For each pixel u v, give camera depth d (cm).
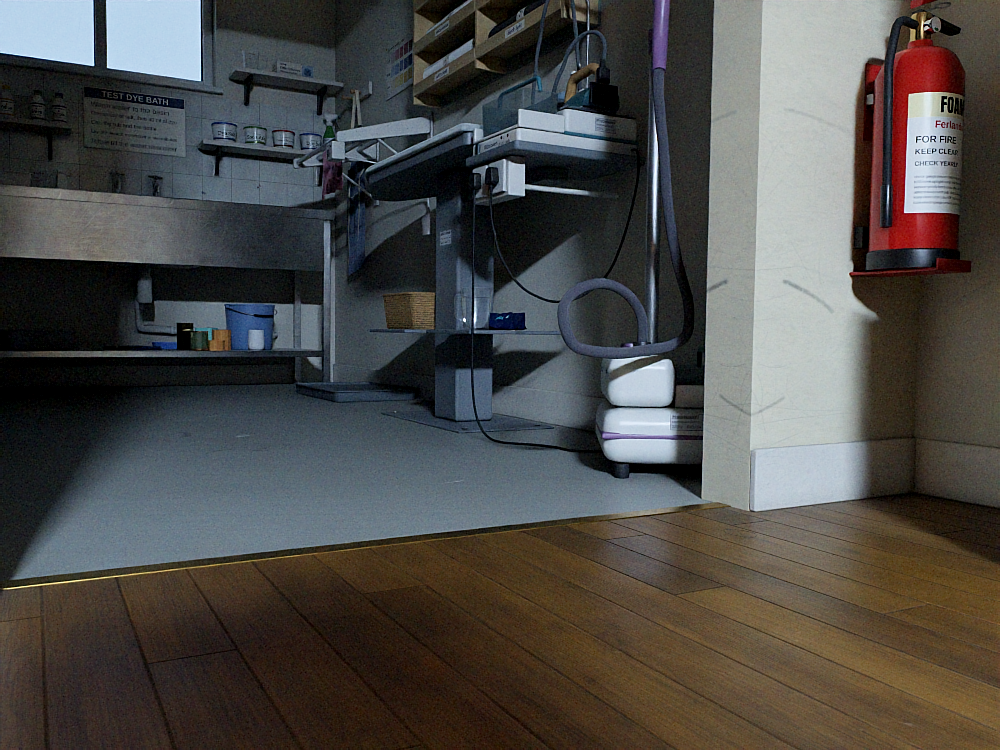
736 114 152.6
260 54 470.2
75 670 77.7
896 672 79.6
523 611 95.6
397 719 68.7
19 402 347.4
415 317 300.1
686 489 171.7
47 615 92.4
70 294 432.4
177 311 457.0
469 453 218.5
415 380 390.9
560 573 110.8
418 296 299.2
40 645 83.7
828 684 76.6
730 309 154.7
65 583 103.9
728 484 155.8
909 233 147.5
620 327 257.1
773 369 152.6
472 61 309.2
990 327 158.0
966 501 161.0
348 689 74.3
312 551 119.5
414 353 395.5
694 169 227.5
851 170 159.3
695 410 182.8
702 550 123.5
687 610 96.7
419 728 67.2
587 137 230.4
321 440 240.4
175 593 100.5
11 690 73.3
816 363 157.7
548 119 224.2
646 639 87.3
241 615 93.1
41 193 369.6
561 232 284.8
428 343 381.4
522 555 119.5
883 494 166.2
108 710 69.7
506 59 312.0
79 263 433.6
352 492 164.2
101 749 63.2
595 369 268.9
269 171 474.9
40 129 414.9
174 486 168.2
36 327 426.1
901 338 168.6
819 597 102.0
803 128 152.9
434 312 303.0
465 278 284.4
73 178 429.4
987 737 66.9
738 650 84.6
